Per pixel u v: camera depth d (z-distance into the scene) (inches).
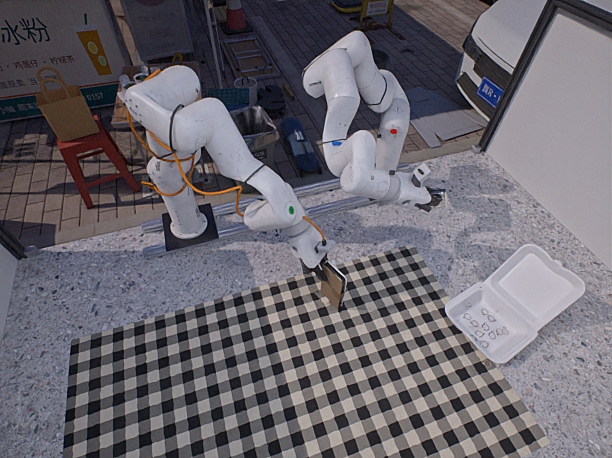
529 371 38.95
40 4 96.25
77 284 45.17
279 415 35.84
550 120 50.25
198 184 99.03
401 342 40.79
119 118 80.61
